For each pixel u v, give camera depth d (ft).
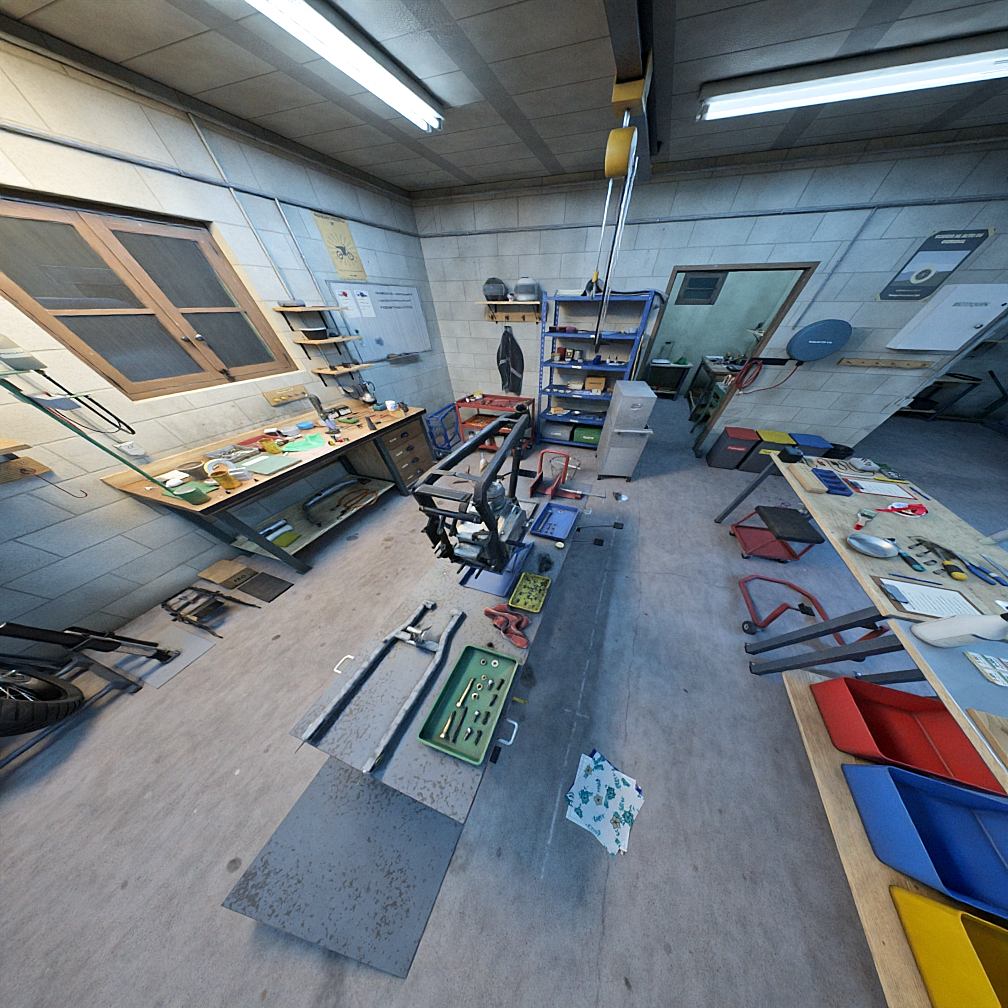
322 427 6.910
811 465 5.424
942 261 6.060
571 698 4.289
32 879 2.944
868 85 3.617
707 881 2.935
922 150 5.194
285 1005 2.417
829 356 7.820
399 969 2.528
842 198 5.834
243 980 2.506
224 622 5.304
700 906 2.814
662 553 6.764
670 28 3.132
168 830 3.217
